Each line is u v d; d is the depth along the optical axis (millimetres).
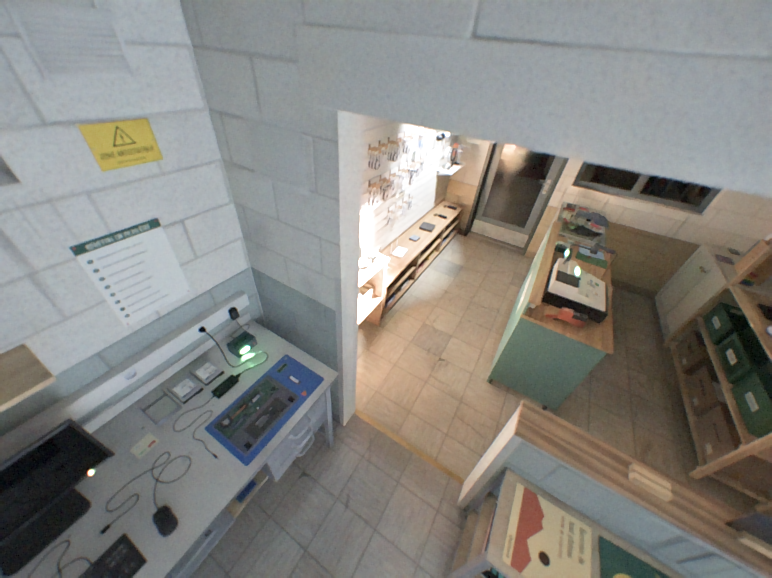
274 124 1103
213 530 1607
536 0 587
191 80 1163
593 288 2233
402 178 3069
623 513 1192
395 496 1983
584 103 626
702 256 3261
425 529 1861
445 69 726
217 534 1618
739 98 520
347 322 1619
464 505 1908
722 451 2124
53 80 872
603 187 3660
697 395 2555
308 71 921
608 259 2878
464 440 2303
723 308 2702
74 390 1228
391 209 3126
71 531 1078
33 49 815
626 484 1137
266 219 1442
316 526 1832
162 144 1160
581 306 2146
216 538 1605
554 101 650
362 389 2573
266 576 1650
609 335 2066
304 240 1371
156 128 1125
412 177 3113
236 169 1363
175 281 1413
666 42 530
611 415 2567
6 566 994
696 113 554
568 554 1206
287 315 1854
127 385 1355
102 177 1046
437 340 3074
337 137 987
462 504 1916
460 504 1932
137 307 1310
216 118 1255
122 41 953
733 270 2893
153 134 1119
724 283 2744
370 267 2452
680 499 1113
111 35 930
